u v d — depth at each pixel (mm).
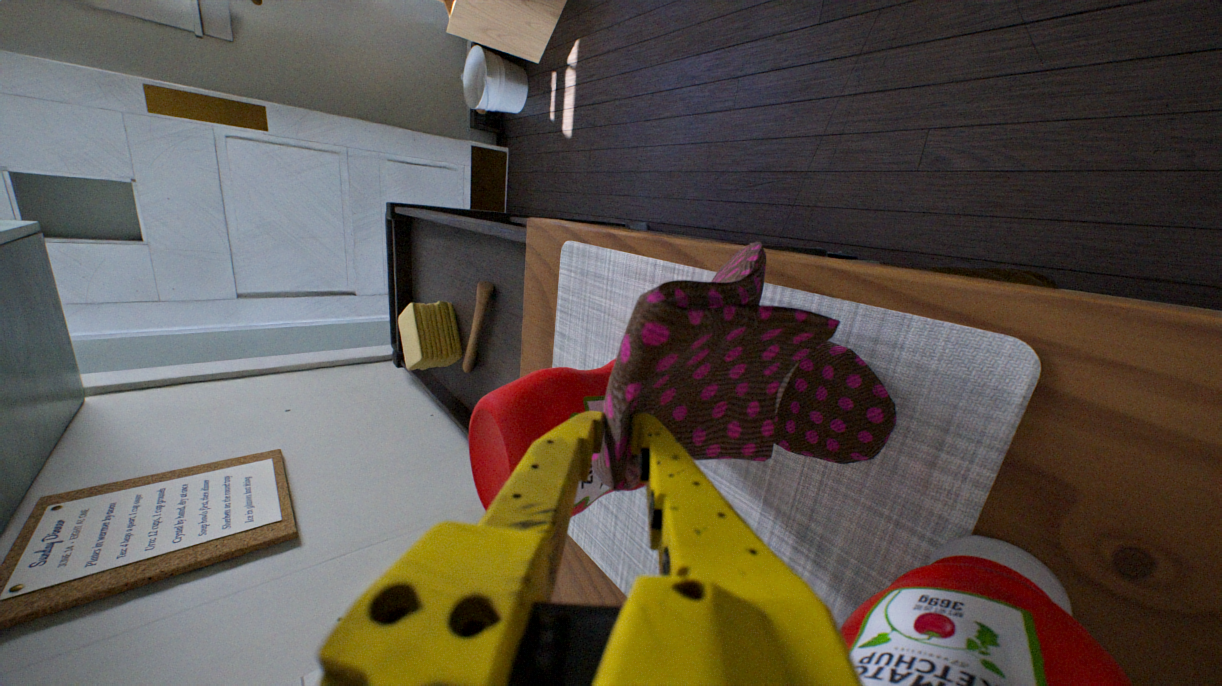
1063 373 165
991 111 844
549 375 207
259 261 1772
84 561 538
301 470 775
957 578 161
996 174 848
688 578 61
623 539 382
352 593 551
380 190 1966
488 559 61
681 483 96
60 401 803
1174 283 700
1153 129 700
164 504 642
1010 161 831
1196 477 144
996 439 180
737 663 51
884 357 209
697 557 76
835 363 219
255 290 1792
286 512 654
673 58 1407
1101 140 742
